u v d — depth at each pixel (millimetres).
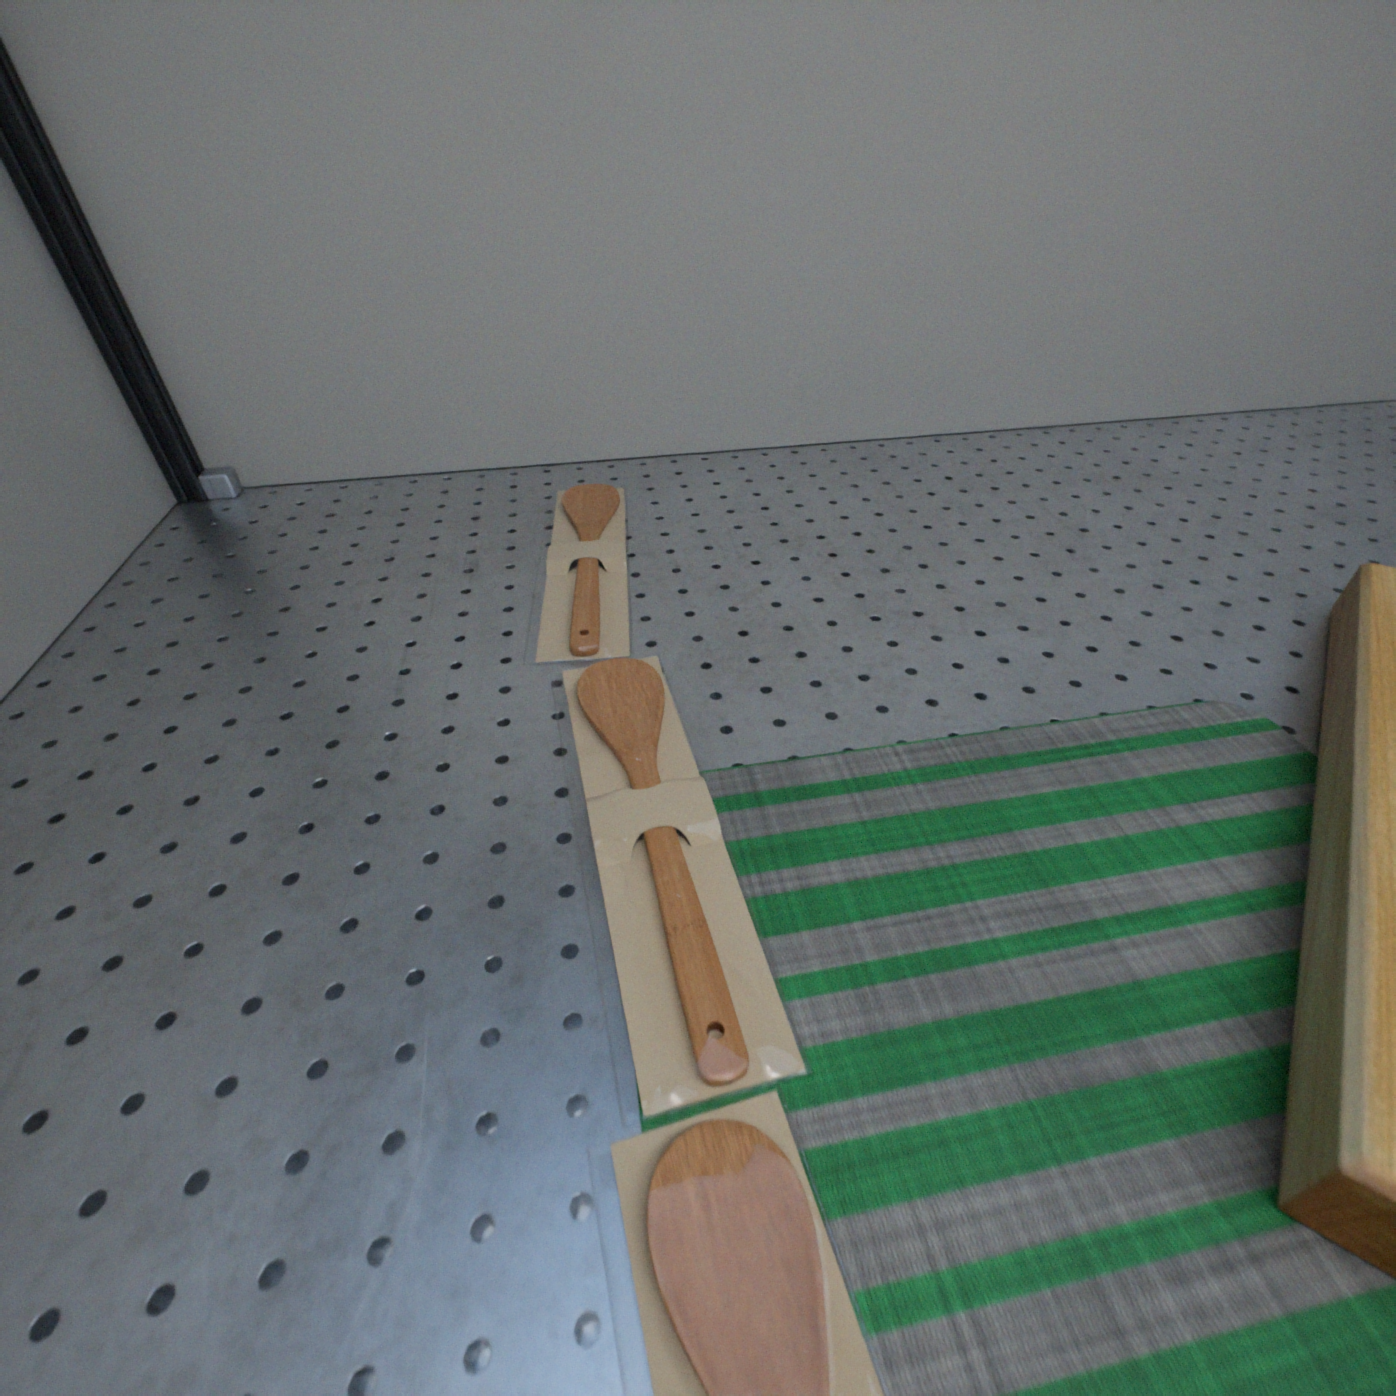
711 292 517
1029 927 249
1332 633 379
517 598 419
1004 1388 160
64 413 416
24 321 394
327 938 248
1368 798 251
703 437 583
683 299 516
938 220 515
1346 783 267
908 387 589
